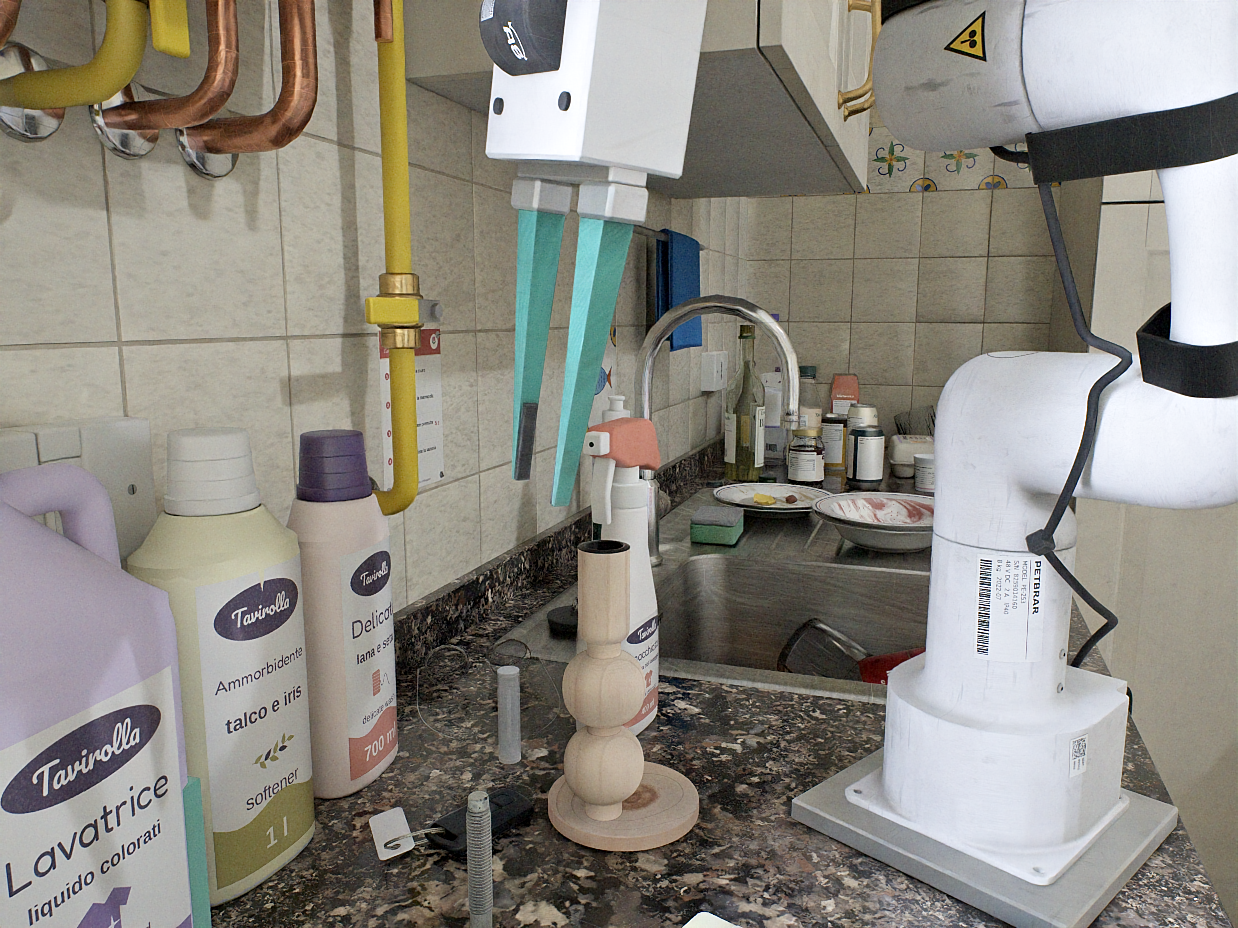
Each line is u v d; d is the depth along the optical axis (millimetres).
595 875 530
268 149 582
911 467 1810
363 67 752
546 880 525
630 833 553
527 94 319
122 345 546
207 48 593
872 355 2231
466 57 784
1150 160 389
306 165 692
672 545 1277
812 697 778
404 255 731
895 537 1225
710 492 1657
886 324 2209
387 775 644
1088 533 1603
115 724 384
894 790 569
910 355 2203
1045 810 518
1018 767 514
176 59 570
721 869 536
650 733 710
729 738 702
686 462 1754
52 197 496
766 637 1219
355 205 752
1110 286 1534
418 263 848
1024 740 511
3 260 472
